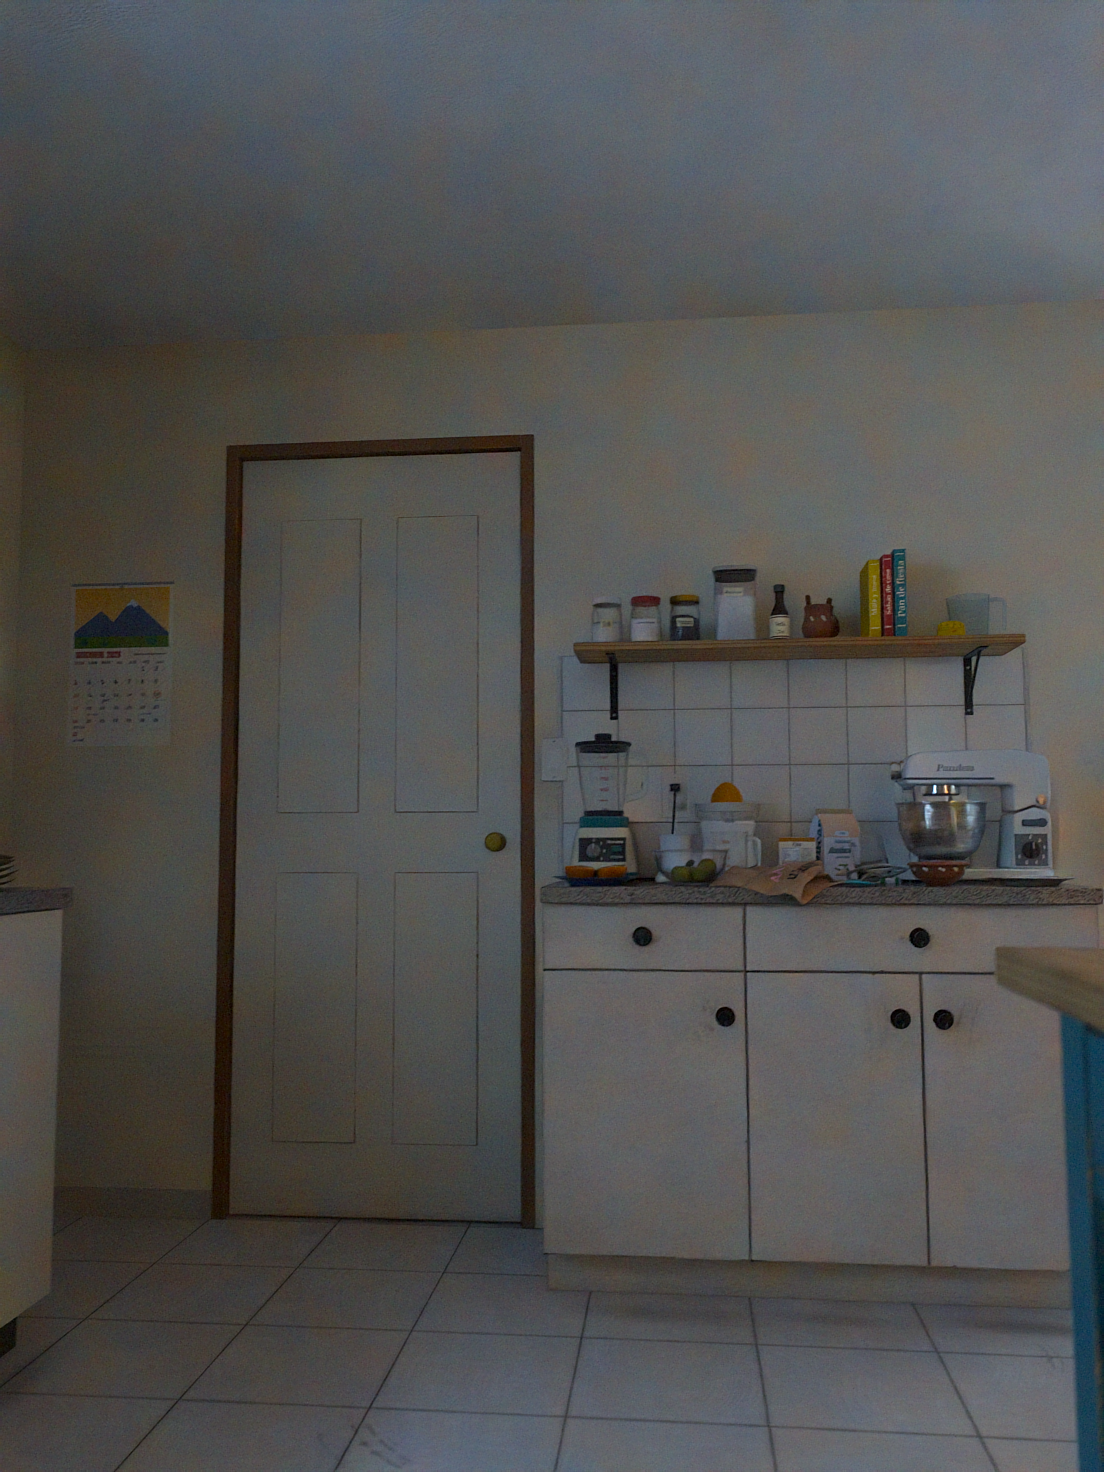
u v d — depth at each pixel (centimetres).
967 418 329.2
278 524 349.1
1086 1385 102.9
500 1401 223.5
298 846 340.8
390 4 212.3
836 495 331.2
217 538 348.6
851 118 245.9
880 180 268.9
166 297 325.3
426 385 345.8
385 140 253.0
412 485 345.9
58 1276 289.1
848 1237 266.1
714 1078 271.8
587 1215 272.3
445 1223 327.7
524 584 337.6
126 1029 339.6
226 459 349.7
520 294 323.8
